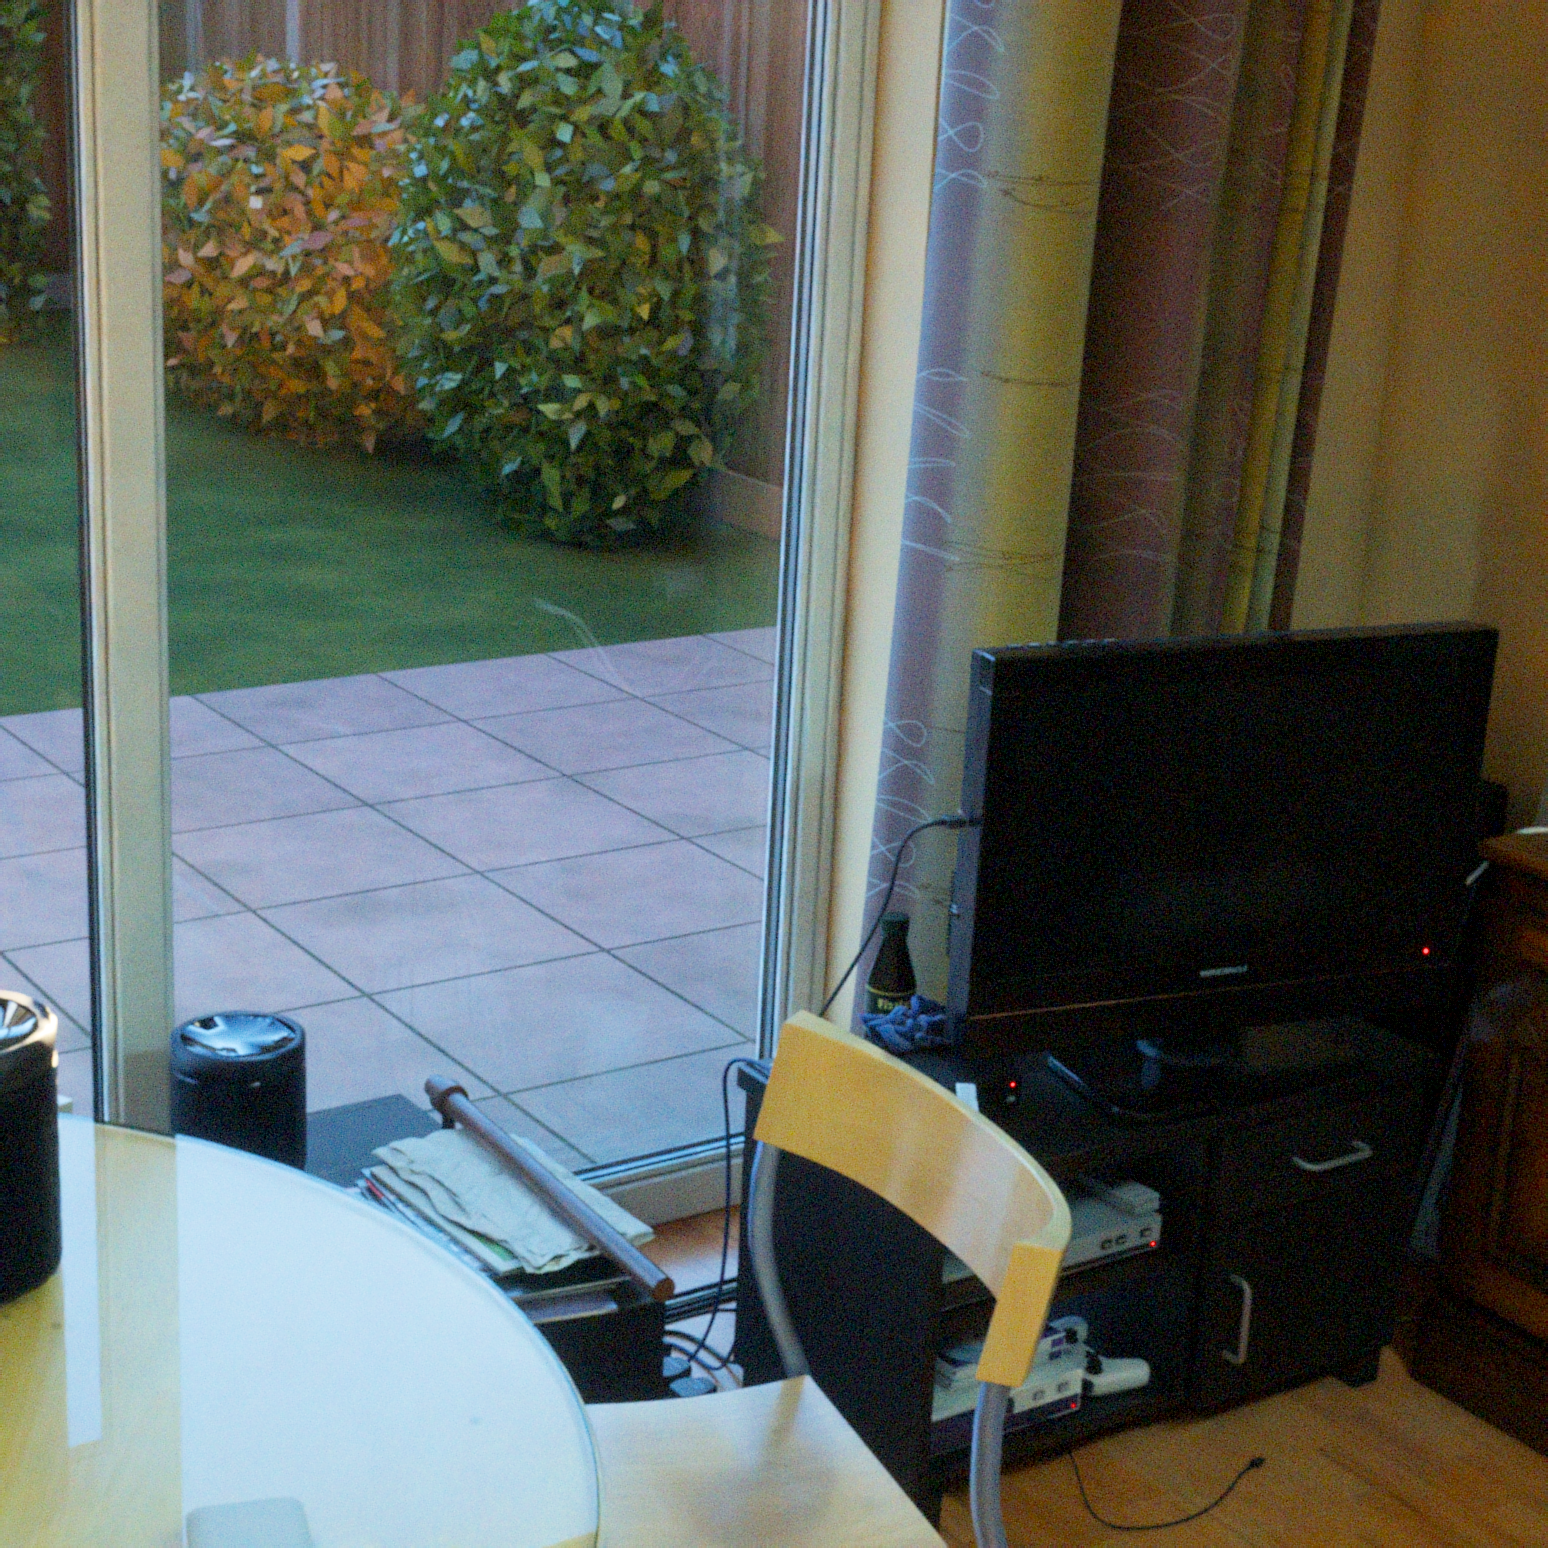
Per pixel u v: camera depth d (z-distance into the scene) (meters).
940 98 3.401
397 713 6.180
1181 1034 3.200
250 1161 2.215
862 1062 2.399
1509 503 3.817
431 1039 4.399
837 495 3.640
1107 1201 3.233
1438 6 3.808
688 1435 2.414
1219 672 3.073
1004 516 3.431
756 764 5.935
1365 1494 3.228
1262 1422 3.375
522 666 6.620
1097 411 3.527
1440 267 3.864
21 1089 1.926
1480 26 3.752
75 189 3.002
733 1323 3.550
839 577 3.669
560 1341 2.867
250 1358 1.914
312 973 4.647
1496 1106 3.333
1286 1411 3.403
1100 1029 3.153
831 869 3.799
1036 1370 3.195
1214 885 3.161
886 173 3.497
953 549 3.457
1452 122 3.814
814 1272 3.156
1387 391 3.975
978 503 3.429
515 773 5.789
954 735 3.534
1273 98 3.388
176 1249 2.064
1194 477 3.580
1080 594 3.605
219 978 4.605
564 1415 1.861
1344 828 3.208
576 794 5.670
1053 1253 2.018
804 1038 2.414
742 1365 3.315
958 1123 2.328
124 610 3.115
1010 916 3.067
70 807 5.431
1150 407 3.467
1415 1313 3.666
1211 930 3.178
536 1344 1.952
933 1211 2.344
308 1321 1.968
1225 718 3.099
